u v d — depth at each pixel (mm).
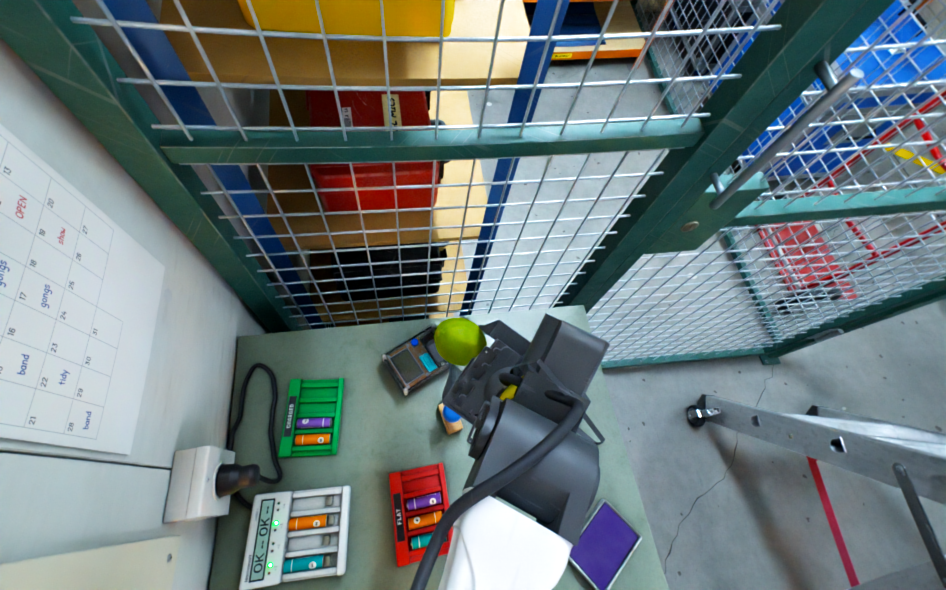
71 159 419
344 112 830
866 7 433
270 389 716
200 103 533
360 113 834
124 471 454
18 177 359
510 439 277
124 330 459
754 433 1433
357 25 538
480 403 452
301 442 671
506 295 1839
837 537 1207
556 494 269
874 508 1635
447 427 701
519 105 592
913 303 1356
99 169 453
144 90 553
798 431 1283
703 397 1674
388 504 664
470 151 517
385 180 794
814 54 463
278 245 814
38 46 359
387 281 1121
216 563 619
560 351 329
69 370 387
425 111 854
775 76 479
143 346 488
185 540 562
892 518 1629
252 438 684
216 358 670
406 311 1204
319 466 676
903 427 1430
